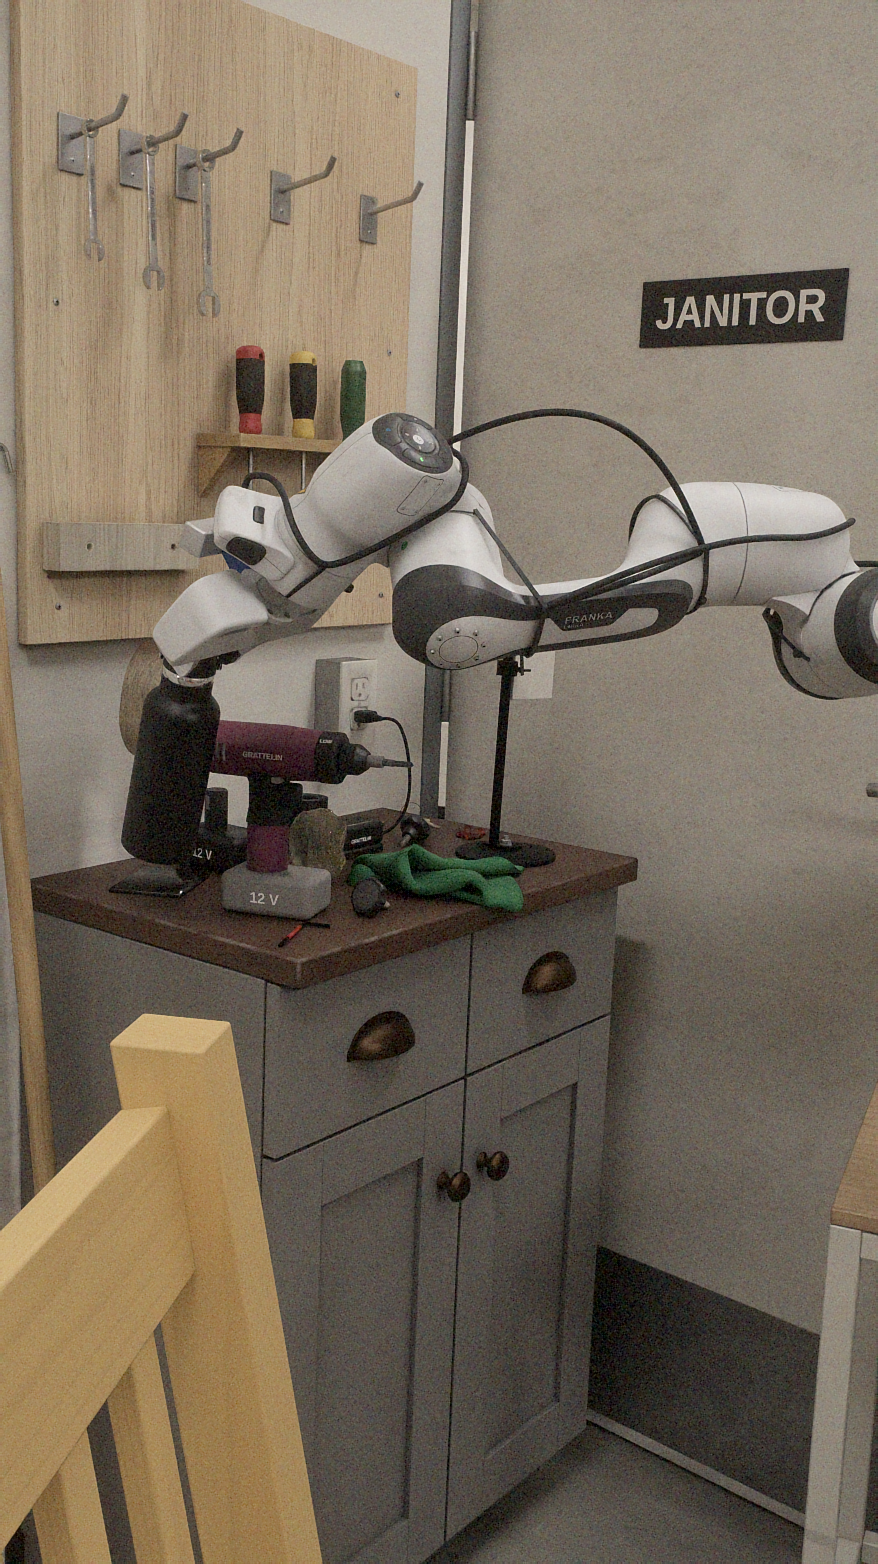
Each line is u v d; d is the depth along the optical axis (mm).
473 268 2167
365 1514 1740
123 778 1822
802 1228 2001
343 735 1587
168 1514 628
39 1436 526
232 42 1769
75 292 1648
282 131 1847
